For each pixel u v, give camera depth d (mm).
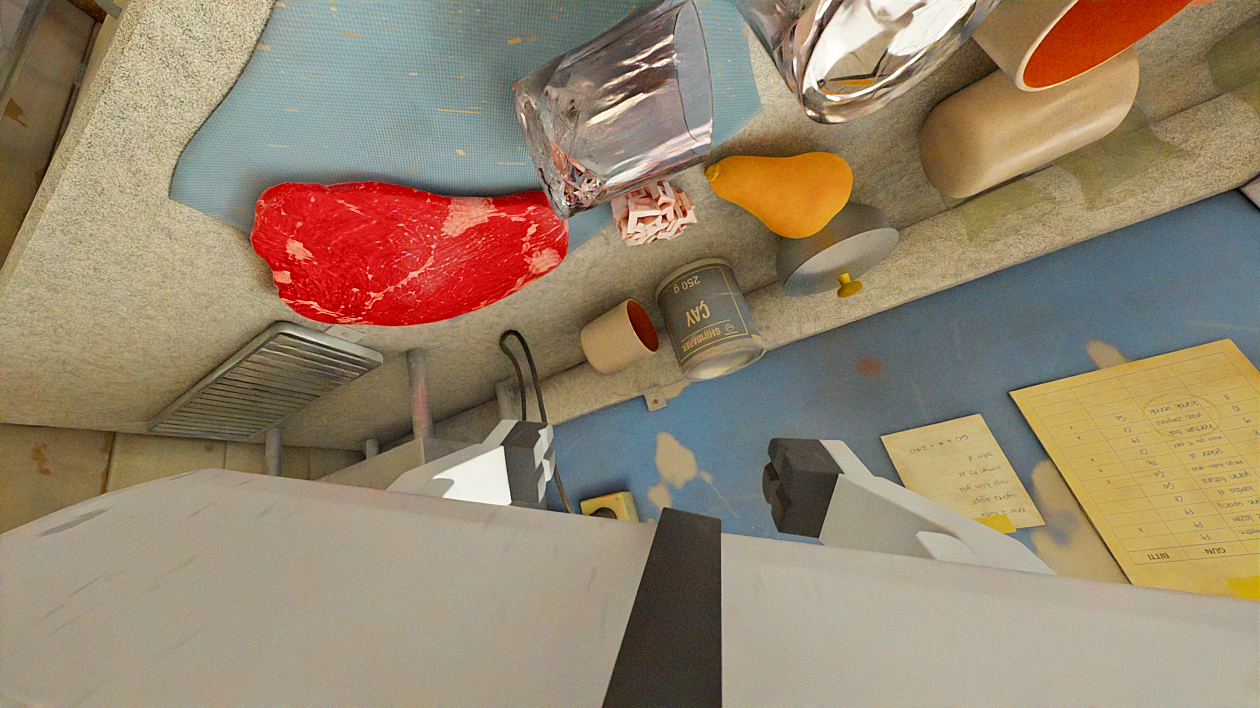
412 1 186
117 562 53
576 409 635
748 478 508
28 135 589
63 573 51
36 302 310
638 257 411
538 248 341
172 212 262
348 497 63
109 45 184
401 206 272
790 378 506
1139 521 342
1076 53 214
